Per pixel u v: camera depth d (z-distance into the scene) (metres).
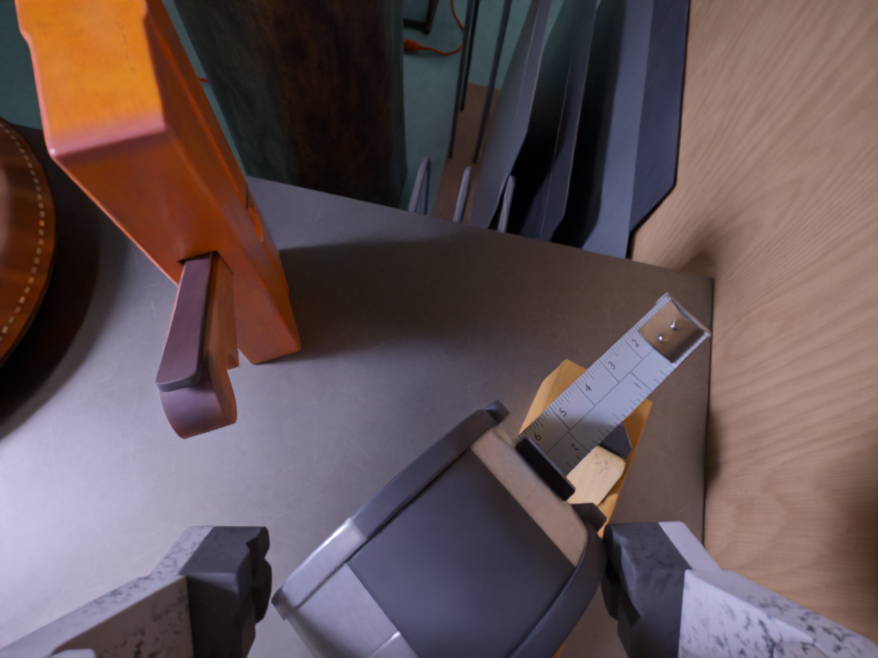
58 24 0.184
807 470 0.292
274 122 0.984
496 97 1.547
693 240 0.501
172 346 0.177
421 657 0.084
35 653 0.073
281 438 0.377
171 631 0.089
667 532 0.103
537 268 0.434
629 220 0.667
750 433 0.349
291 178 1.141
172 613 0.089
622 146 0.765
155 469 0.365
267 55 0.835
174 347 0.177
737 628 0.084
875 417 0.256
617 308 0.426
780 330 0.342
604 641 0.348
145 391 0.382
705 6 0.610
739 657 0.085
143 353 0.391
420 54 1.633
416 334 0.409
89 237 0.418
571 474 0.316
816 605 0.267
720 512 0.363
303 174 1.113
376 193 1.275
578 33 0.947
